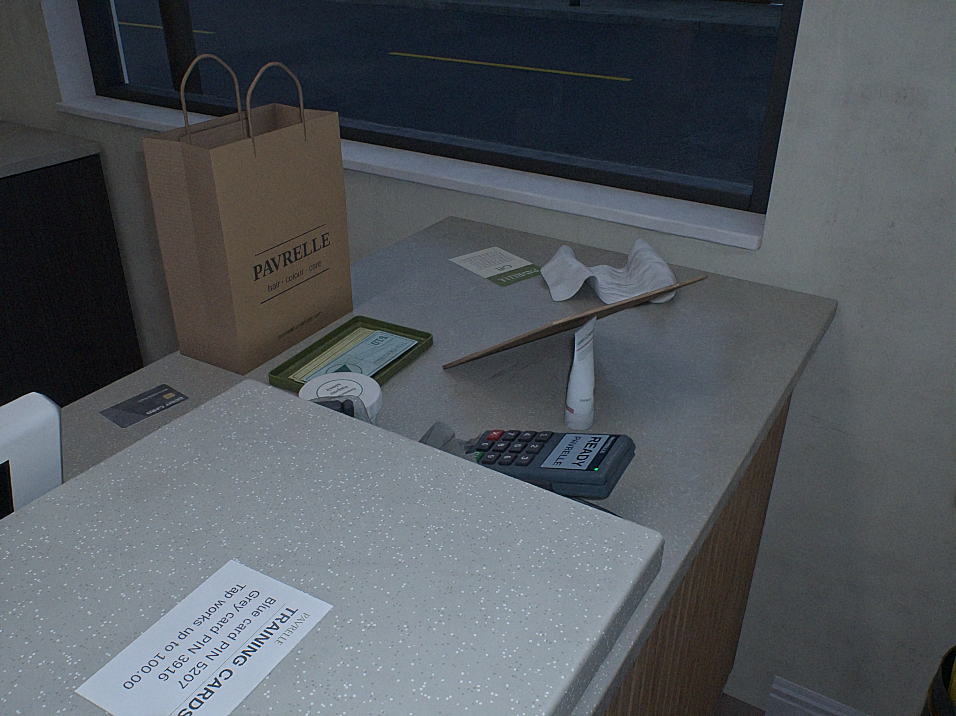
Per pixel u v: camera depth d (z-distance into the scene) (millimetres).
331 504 499
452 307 1214
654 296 961
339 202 1114
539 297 1247
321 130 1051
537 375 1041
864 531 1397
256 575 444
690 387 1018
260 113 1098
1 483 499
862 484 1365
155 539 470
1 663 393
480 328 1155
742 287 1287
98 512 491
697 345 1116
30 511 491
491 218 1544
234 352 1024
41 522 482
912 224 1168
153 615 420
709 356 1089
